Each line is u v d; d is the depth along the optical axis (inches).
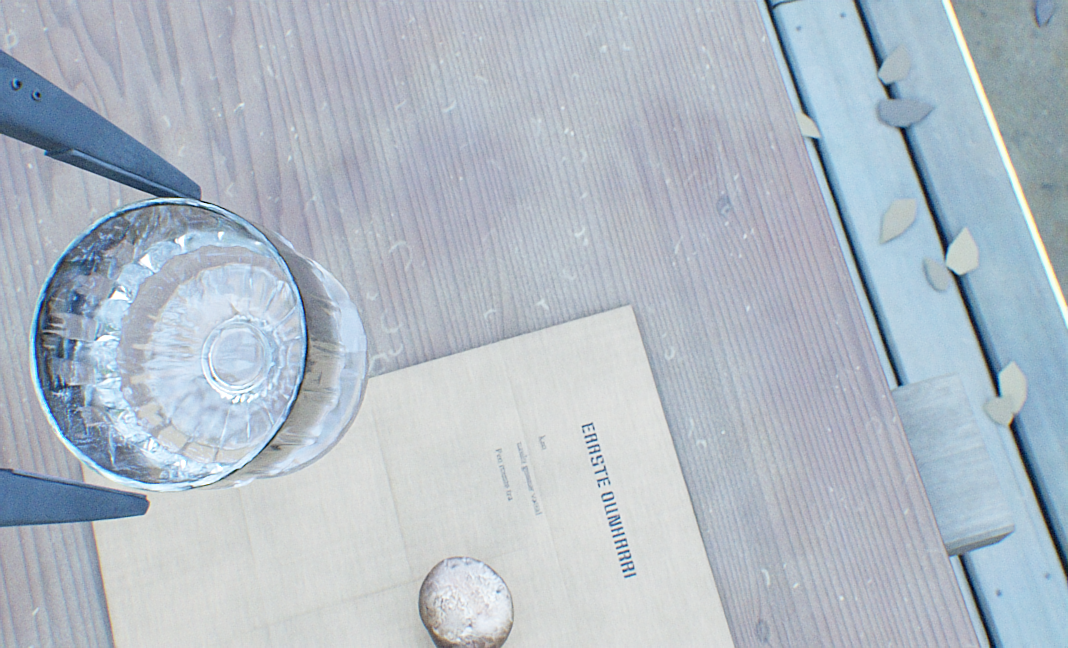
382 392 34.72
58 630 33.27
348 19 37.53
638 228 36.16
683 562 33.79
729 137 36.87
